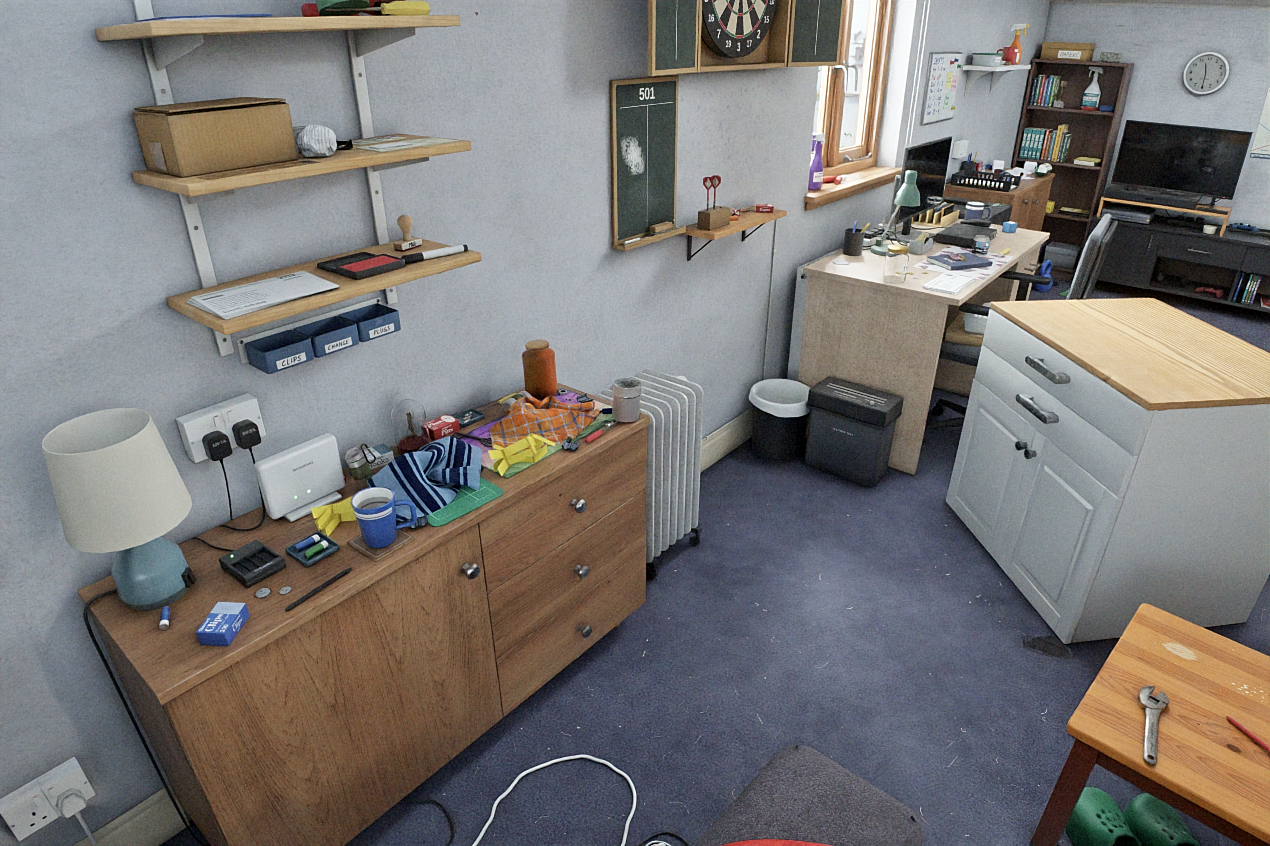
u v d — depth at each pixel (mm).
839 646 2166
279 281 1369
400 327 1631
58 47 1087
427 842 1639
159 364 1348
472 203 1787
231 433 1458
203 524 1505
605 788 1762
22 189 1108
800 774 1197
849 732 1896
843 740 1874
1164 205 4629
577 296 2171
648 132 2174
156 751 1508
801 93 2782
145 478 1175
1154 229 4690
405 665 1520
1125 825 1535
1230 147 4426
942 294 2660
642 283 2386
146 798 1573
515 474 1677
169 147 1125
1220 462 1892
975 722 1913
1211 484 1924
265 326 1485
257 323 1229
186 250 1326
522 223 1927
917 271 2913
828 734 1892
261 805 1336
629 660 2128
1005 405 2397
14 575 1255
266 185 1402
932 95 3730
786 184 2894
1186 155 4592
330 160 1253
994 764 1798
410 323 1754
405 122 1586
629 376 2481
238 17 1079
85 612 1285
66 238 1175
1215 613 2166
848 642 2179
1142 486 1900
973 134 4433
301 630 1296
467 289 1854
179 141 1117
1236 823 1238
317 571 1380
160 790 1592
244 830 1321
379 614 1426
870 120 3587
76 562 1332
